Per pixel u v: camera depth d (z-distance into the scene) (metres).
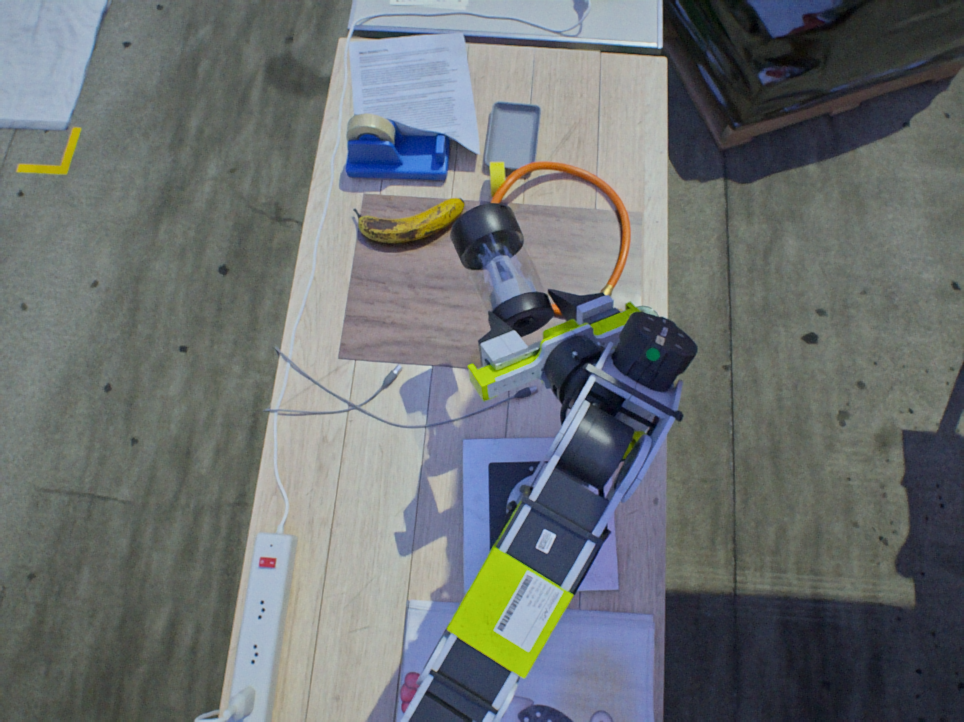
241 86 1.972
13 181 1.887
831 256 1.794
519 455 0.888
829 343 1.722
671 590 1.550
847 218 1.827
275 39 2.021
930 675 1.488
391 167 0.999
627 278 0.968
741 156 1.886
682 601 1.543
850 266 1.785
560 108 1.058
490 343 0.588
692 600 1.543
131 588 1.560
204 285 1.785
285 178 1.878
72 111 1.952
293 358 0.941
